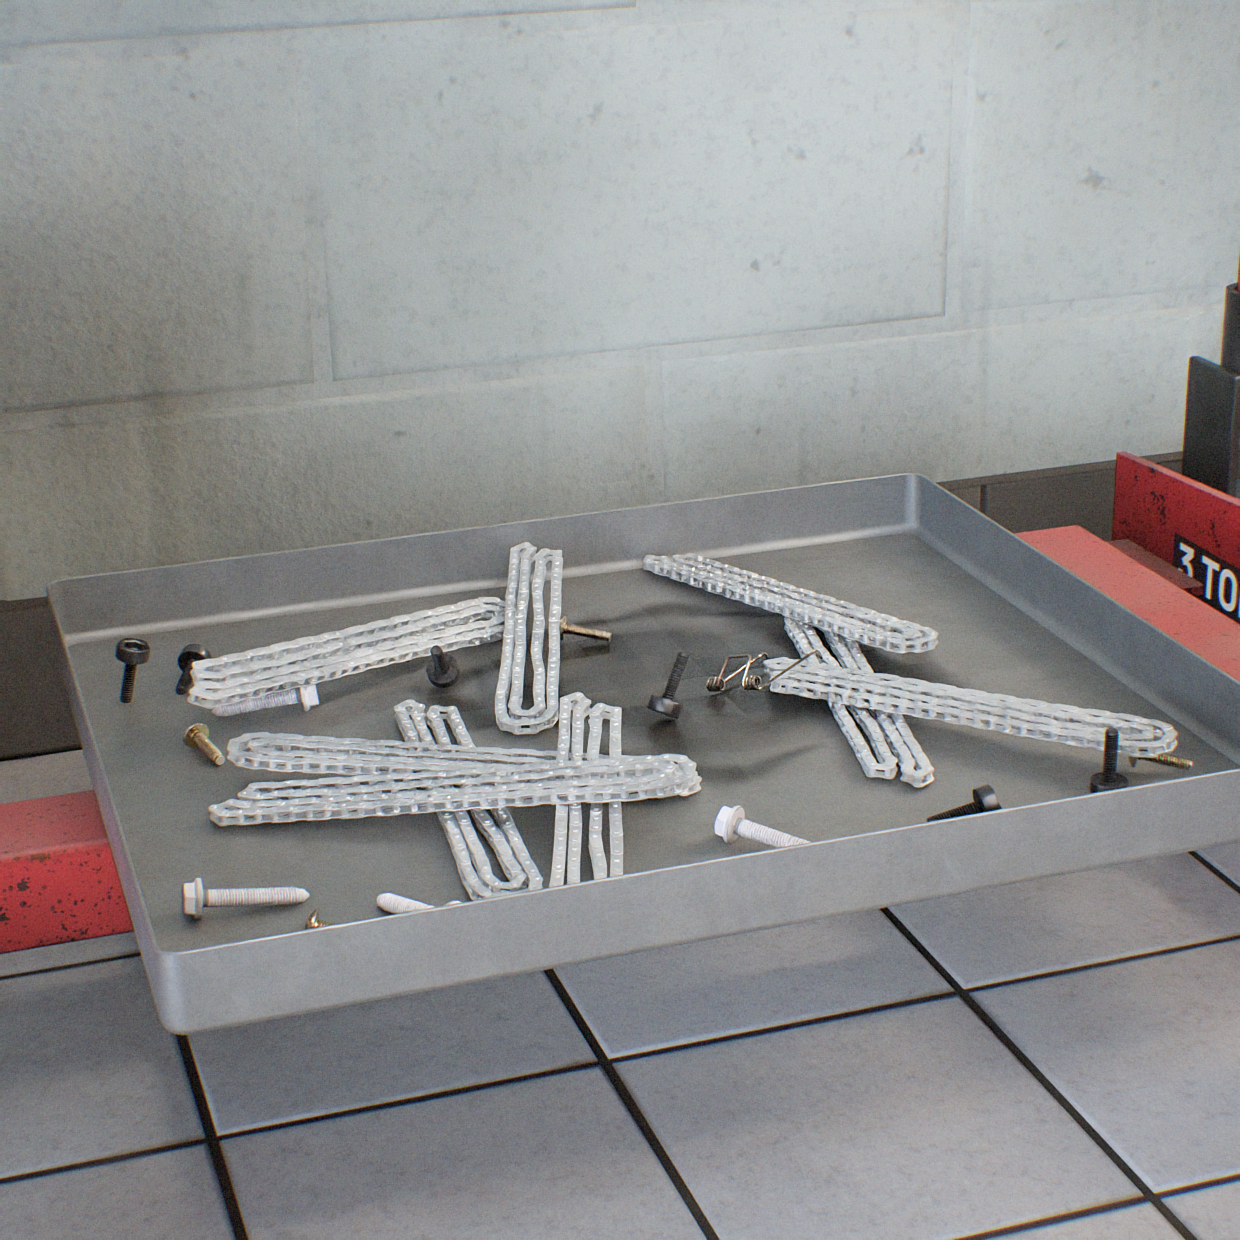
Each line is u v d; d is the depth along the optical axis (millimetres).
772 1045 1184
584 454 1593
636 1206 1058
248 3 1421
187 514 1518
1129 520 1604
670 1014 1214
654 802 1074
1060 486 1714
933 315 1642
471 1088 1155
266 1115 1135
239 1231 1050
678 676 1154
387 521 1563
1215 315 1716
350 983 905
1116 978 1239
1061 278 1664
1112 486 1728
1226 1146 1092
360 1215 1056
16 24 1382
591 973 1255
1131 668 1193
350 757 1087
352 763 1079
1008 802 1066
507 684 1181
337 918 976
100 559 1510
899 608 1299
